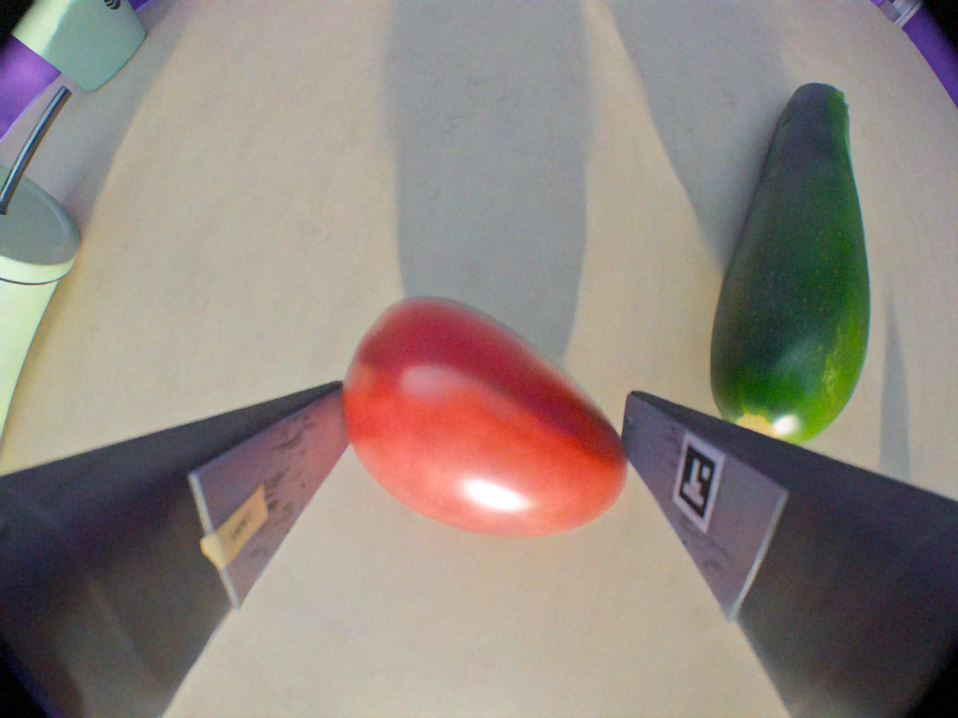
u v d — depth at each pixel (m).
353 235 0.124
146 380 0.117
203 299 0.121
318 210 0.125
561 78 0.134
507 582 0.109
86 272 0.124
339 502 0.112
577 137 0.130
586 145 0.129
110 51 0.128
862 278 0.069
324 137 0.130
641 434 0.083
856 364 0.065
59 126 0.143
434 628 0.106
